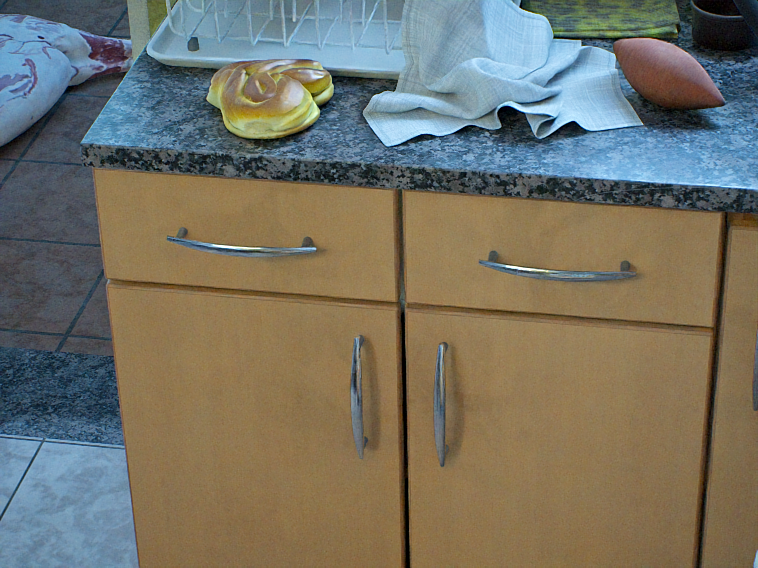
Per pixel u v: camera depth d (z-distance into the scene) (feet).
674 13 7.611
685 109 6.954
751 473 7.198
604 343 7.012
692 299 6.846
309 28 7.648
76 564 9.266
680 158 6.694
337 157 6.756
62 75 13.151
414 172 6.703
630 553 7.503
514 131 6.892
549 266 6.882
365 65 7.350
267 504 7.706
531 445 7.314
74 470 9.895
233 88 6.925
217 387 7.441
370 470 7.520
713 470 7.222
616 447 7.247
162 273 7.204
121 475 9.851
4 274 11.545
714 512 7.324
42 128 13.152
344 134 6.902
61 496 9.715
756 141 6.788
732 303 6.825
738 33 7.363
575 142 6.811
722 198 6.538
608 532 7.468
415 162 6.712
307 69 7.007
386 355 7.216
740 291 6.793
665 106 6.967
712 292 6.816
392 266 7.002
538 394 7.184
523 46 7.244
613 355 7.032
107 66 13.655
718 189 6.523
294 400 7.406
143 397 7.533
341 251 7.008
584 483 7.364
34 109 12.821
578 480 7.361
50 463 9.950
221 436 7.565
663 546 7.455
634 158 6.701
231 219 7.022
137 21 8.746
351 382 7.174
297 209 6.948
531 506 7.469
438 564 7.710
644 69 6.927
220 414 7.508
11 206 12.245
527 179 6.636
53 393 10.482
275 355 7.310
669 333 6.939
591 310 6.947
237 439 7.558
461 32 7.094
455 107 6.960
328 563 7.813
